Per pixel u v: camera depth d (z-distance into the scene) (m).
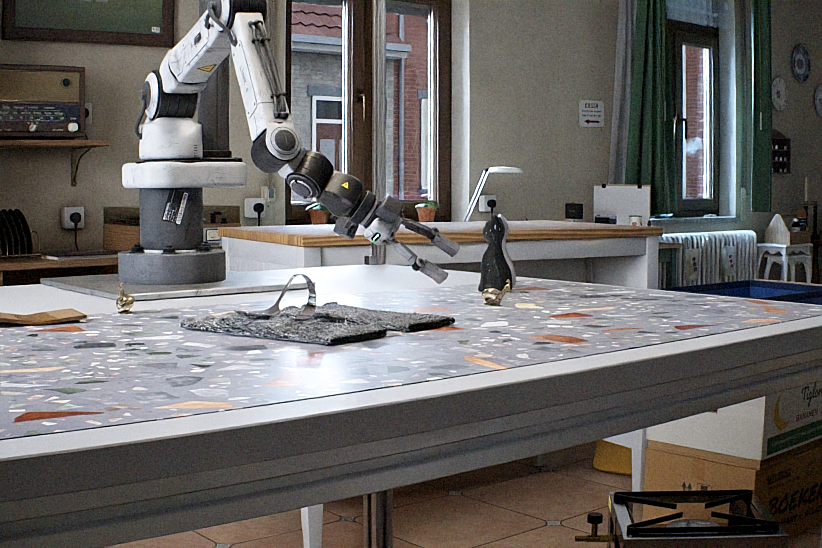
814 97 7.621
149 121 1.670
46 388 0.842
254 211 4.589
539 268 3.571
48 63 3.979
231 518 0.743
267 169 1.367
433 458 0.867
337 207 1.382
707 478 3.004
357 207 1.379
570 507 3.454
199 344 1.092
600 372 0.971
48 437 0.682
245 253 3.172
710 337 1.146
